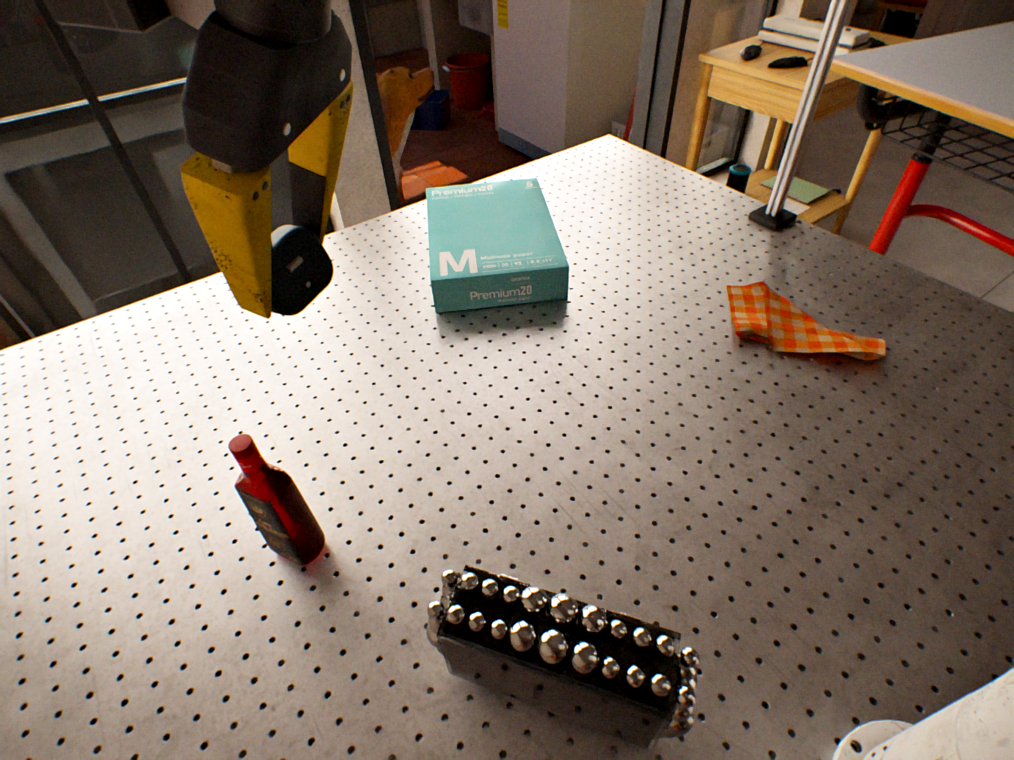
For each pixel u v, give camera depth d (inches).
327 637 20.84
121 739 18.75
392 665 20.05
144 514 25.00
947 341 30.73
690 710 15.53
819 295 34.08
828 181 105.64
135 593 22.43
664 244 38.84
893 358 29.98
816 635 20.16
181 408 29.57
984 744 11.82
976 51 52.32
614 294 35.02
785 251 37.60
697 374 29.75
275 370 31.37
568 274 33.64
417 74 79.83
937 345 30.54
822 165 110.41
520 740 18.24
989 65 49.48
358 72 50.83
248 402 29.68
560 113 102.28
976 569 21.63
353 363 31.51
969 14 114.06
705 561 22.32
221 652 20.62
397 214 43.46
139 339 33.84
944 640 19.86
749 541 22.85
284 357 32.12
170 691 19.74
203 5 9.61
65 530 24.60
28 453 27.81
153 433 28.41
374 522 24.22
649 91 77.82
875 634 20.10
